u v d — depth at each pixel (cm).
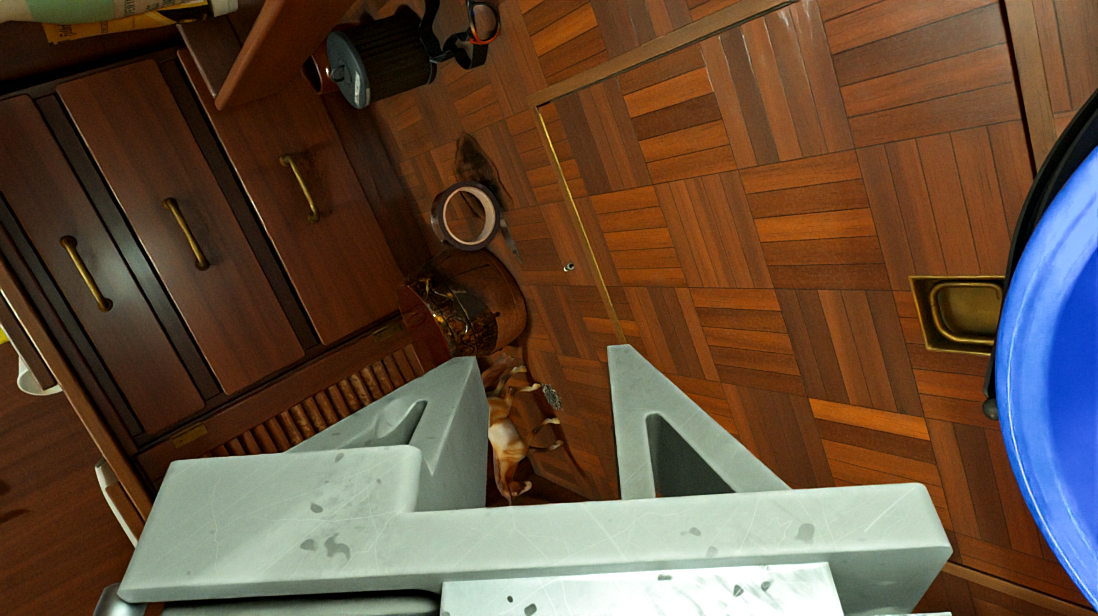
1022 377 23.4
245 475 8.5
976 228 49.6
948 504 62.9
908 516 7.2
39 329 98.2
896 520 7.2
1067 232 20.2
